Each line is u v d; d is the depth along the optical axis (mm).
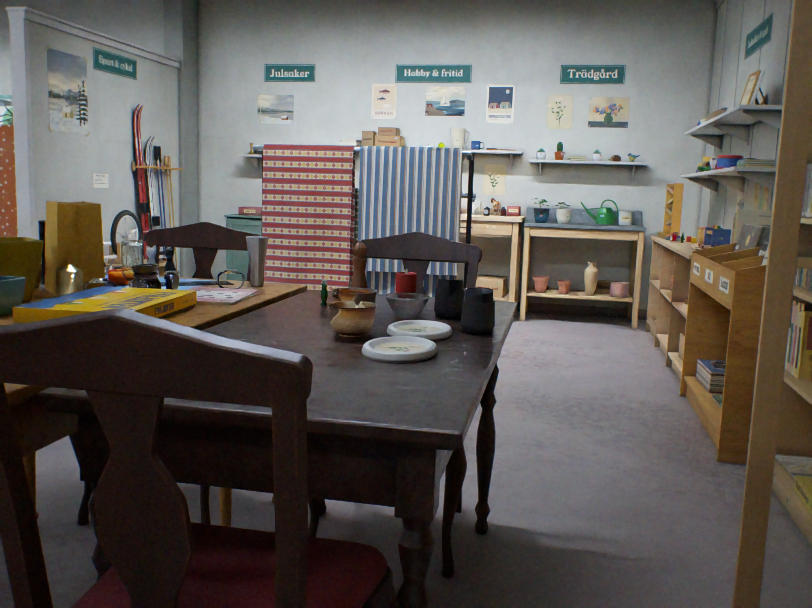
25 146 5321
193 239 2793
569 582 2238
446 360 1613
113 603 1106
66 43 5657
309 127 7418
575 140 6953
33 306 1783
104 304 1845
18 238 2231
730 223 5547
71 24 5655
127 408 889
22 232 5416
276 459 867
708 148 6606
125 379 873
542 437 3553
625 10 6725
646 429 3728
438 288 2145
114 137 6327
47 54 5457
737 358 3231
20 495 985
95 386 884
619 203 6952
